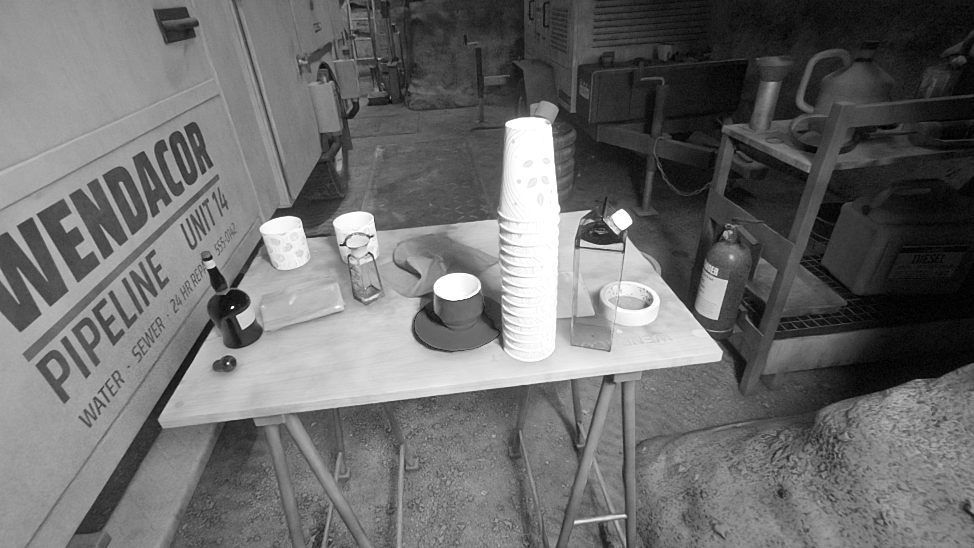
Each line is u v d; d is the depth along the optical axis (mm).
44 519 749
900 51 2873
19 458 716
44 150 822
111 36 1030
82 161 900
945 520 761
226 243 1467
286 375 692
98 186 942
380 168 3935
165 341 1107
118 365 946
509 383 668
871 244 1538
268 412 648
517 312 646
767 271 1793
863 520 858
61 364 810
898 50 2884
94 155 933
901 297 1622
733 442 1212
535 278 613
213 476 1481
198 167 1345
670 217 2846
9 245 737
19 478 713
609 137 2815
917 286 1586
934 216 1485
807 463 984
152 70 1170
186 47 1349
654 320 751
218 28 1574
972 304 1575
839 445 936
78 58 926
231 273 1501
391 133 4874
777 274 1397
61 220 843
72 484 821
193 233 1280
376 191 3503
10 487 698
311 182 3050
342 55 3680
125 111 1051
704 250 1794
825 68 3319
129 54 1086
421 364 695
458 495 1377
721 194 1675
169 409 648
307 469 1483
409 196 3368
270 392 664
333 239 1066
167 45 1251
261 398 655
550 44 3444
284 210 3296
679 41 2981
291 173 2088
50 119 842
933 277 1554
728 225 1449
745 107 3889
